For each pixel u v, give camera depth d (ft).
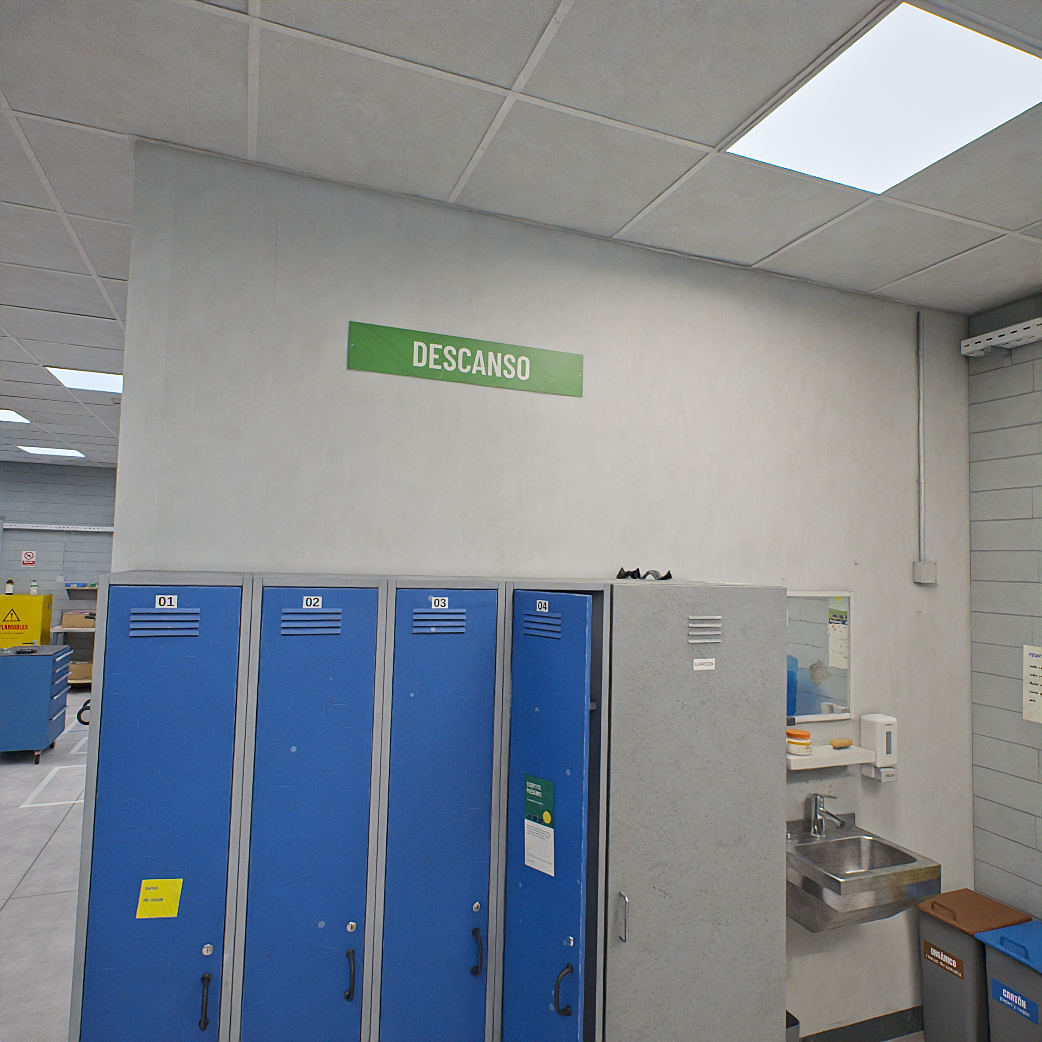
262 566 6.748
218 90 5.815
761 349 9.017
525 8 4.870
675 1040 6.264
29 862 13.807
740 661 6.696
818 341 9.363
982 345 9.798
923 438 9.882
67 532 31.628
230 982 5.005
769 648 6.824
